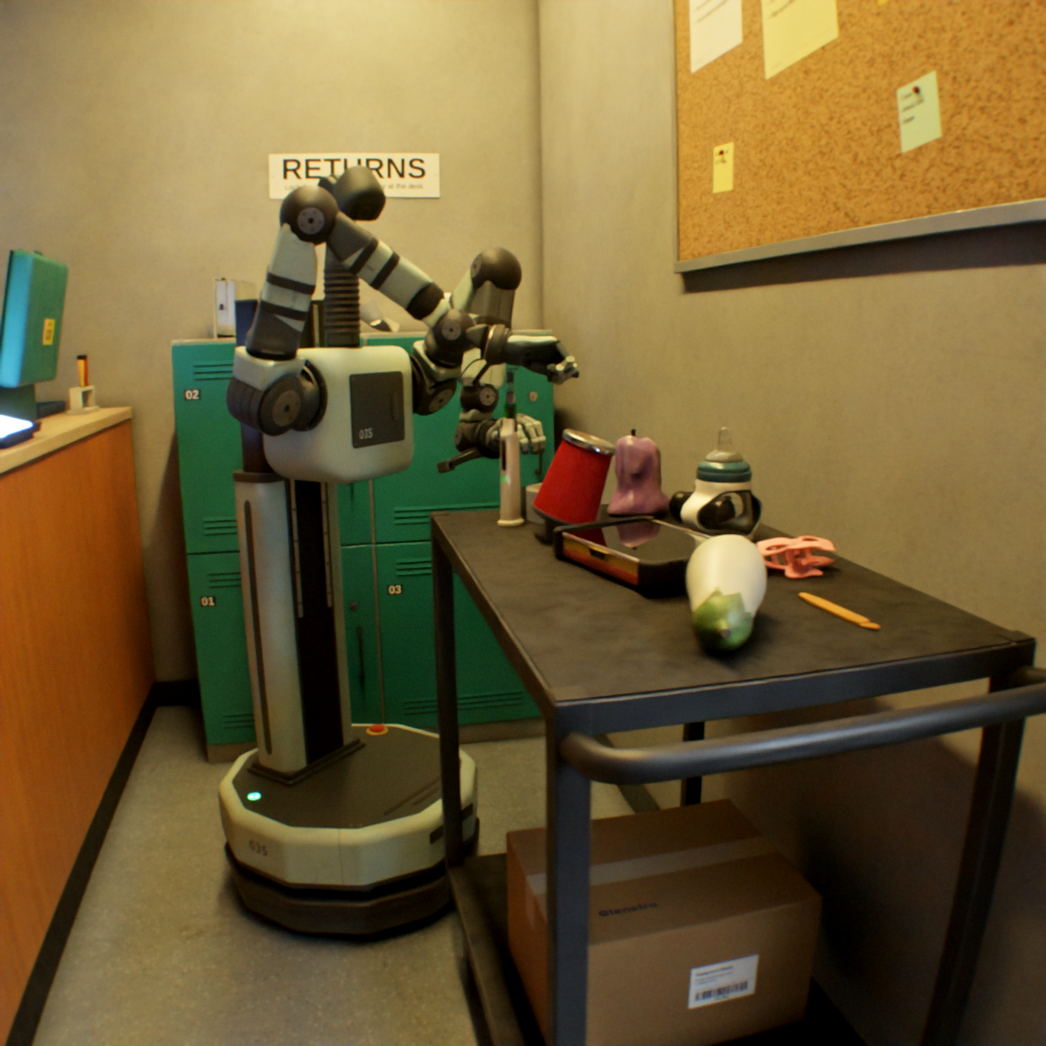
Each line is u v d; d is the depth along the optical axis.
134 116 2.416
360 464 1.577
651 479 1.346
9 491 1.491
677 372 1.754
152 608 2.686
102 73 2.370
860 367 1.137
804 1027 1.083
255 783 1.743
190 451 2.190
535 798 2.189
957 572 0.967
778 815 1.415
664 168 1.741
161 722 2.614
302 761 1.772
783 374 1.341
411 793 1.714
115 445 2.348
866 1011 1.143
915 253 1.001
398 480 2.318
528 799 2.184
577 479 1.171
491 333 1.419
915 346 1.019
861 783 1.173
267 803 1.665
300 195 1.296
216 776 2.285
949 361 0.959
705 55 1.474
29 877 1.394
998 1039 0.864
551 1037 0.745
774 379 1.370
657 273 1.822
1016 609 0.872
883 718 0.635
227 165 2.504
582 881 0.707
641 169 1.866
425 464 2.326
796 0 1.163
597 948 0.991
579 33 2.219
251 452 1.660
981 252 0.887
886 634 0.807
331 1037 1.364
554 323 2.650
